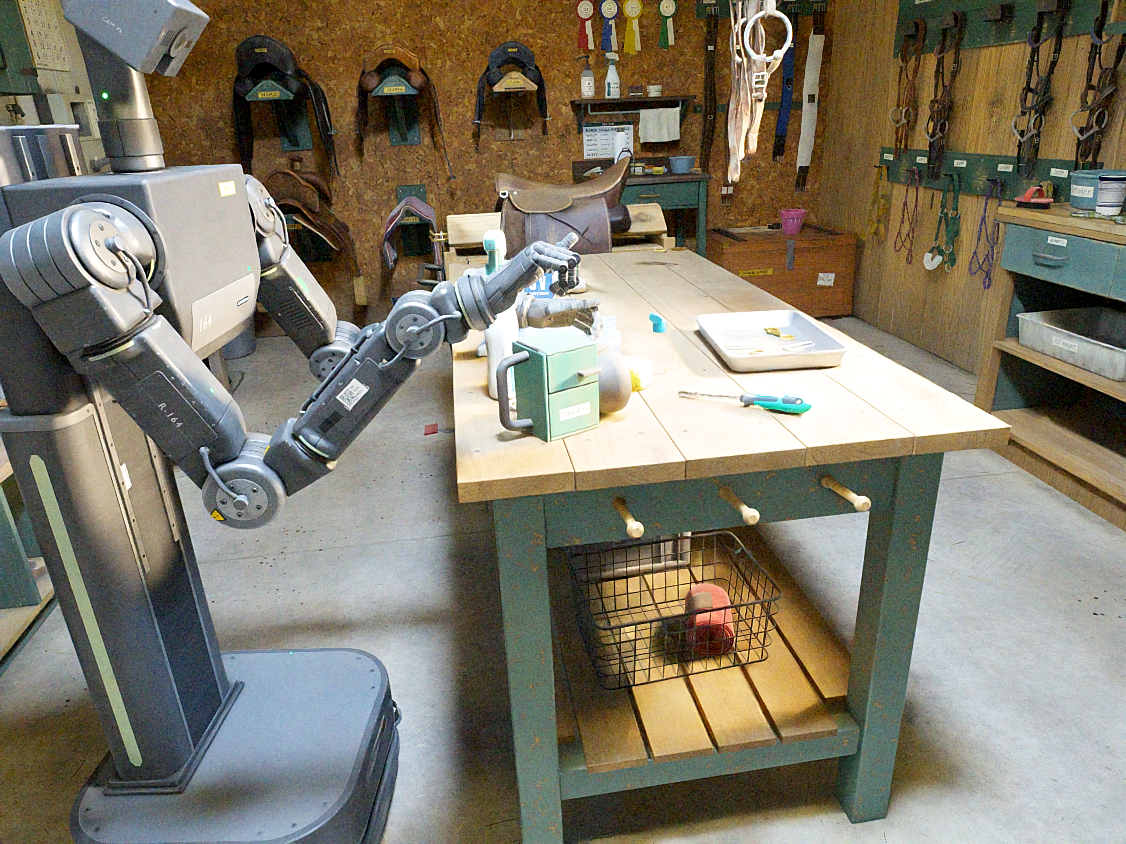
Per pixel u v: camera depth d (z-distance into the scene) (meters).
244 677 1.431
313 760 1.239
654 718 1.314
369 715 1.327
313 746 1.266
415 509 2.534
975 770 1.469
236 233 1.051
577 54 4.310
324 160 4.314
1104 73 2.639
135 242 0.821
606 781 1.256
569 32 4.262
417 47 4.176
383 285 4.617
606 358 1.069
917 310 3.900
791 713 1.312
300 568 2.228
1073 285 2.274
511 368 1.175
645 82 4.419
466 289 0.840
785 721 1.296
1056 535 2.229
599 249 2.483
